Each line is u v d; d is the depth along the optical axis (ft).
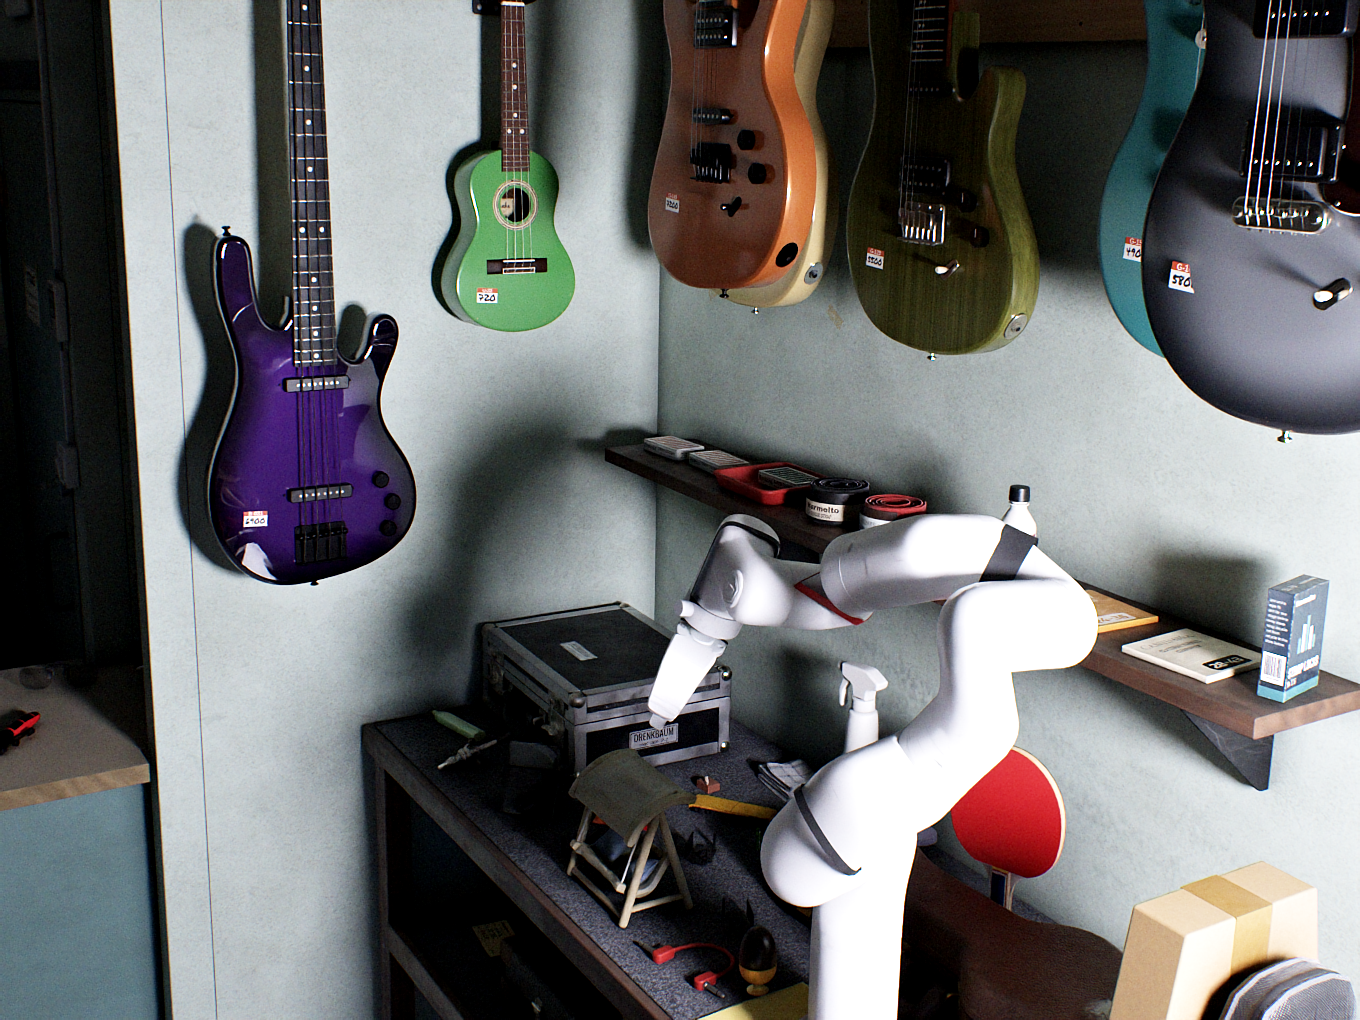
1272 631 4.991
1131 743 6.119
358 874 8.652
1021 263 5.801
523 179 7.961
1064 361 6.220
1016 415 6.488
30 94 9.026
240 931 8.347
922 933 5.940
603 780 6.683
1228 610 5.643
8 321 10.560
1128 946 4.468
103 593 9.152
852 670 7.242
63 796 7.700
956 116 5.967
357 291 7.966
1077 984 5.455
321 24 7.143
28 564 10.924
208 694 7.985
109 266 8.802
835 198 6.857
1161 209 4.409
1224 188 4.197
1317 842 5.413
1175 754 5.929
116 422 8.993
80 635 9.453
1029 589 4.770
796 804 4.992
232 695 8.054
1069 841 6.475
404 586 8.442
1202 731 5.296
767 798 7.669
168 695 7.876
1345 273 3.904
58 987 8.112
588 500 8.942
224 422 7.370
